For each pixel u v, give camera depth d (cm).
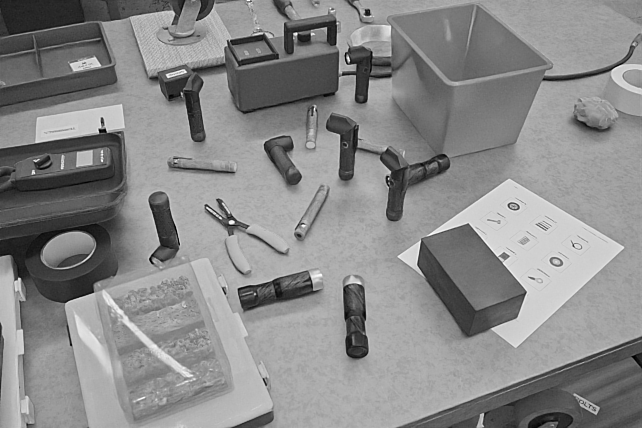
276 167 107.5
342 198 101.6
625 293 87.0
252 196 101.9
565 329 82.5
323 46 117.8
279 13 151.3
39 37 135.4
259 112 119.9
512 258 91.8
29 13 309.8
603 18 149.8
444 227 96.6
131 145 112.0
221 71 131.1
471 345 80.6
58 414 73.3
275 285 84.2
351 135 98.4
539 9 153.3
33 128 115.8
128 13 345.2
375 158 109.4
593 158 109.5
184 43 133.1
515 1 156.7
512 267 90.5
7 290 83.8
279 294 84.3
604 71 130.8
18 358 76.6
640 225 97.1
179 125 116.6
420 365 78.4
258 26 145.2
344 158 101.7
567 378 81.9
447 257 83.8
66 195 101.4
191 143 112.5
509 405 154.4
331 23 114.3
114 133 110.7
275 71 115.2
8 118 118.2
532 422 138.9
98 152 104.8
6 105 121.5
